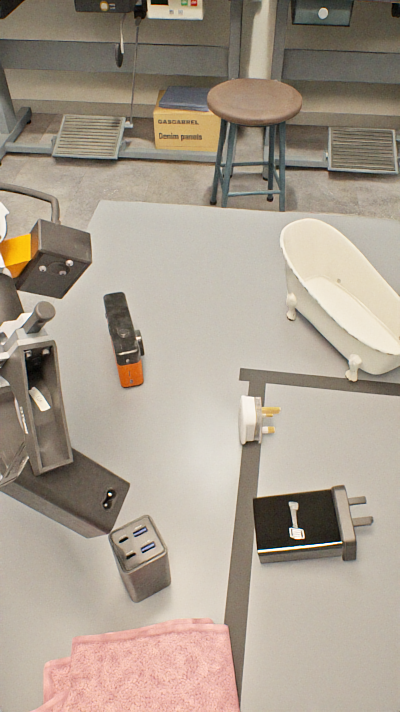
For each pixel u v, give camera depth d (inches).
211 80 104.26
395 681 18.15
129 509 22.39
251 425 23.30
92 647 18.10
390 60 87.78
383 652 18.76
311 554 20.11
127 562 17.84
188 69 92.22
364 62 88.44
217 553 21.14
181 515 22.21
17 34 101.59
